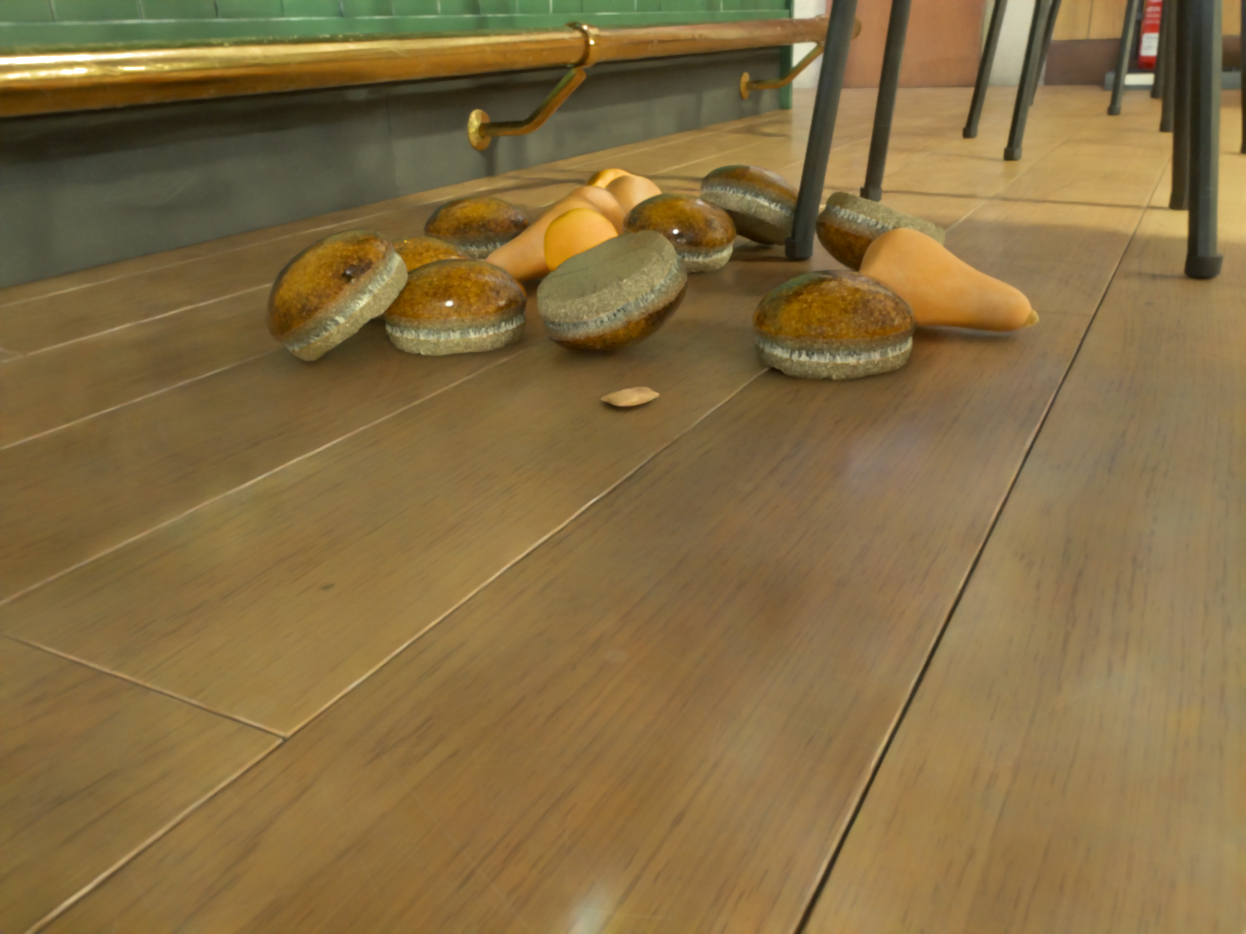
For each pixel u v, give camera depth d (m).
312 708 0.349
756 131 2.140
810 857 0.279
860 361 0.637
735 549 0.443
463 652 0.377
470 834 0.291
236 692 0.359
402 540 0.463
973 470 0.510
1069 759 0.310
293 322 0.684
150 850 0.290
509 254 0.900
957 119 2.215
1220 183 1.293
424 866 0.281
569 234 0.848
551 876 0.276
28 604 0.422
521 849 0.285
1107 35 3.003
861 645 0.372
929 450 0.536
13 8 0.950
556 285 0.710
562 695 0.351
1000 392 0.614
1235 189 1.247
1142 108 2.290
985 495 0.483
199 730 0.340
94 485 0.534
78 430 0.613
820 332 0.630
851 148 1.795
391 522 0.481
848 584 0.412
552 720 0.338
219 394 0.666
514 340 0.748
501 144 1.647
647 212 0.927
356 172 1.378
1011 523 0.455
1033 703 0.336
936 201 1.252
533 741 0.329
